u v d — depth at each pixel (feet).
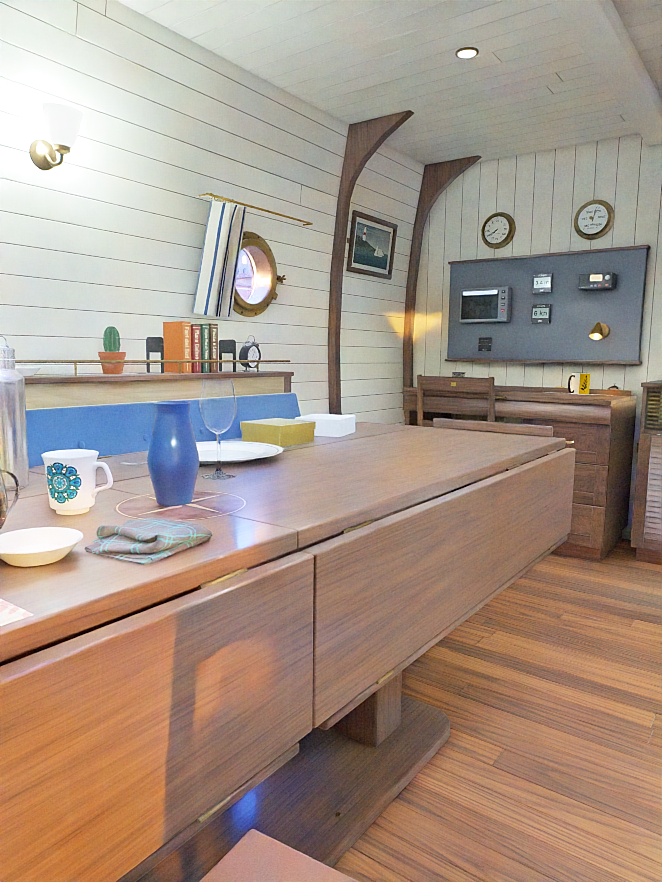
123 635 2.096
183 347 7.600
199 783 2.447
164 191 7.898
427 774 4.932
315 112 9.713
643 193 10.733
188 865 3.885
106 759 2.084
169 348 7.749
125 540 2.646
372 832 4.324
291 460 4.956
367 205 11.410
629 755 5.203
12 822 1.835
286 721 2.868
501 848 4.196
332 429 6.427
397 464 4.827
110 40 6.894
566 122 10.213
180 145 7.954
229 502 3.520
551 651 7.024
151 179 7.714
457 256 12.826
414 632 3.842
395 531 3.540
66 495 3.165
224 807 2.577
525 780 4.874
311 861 2.119
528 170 11.825
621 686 6.290
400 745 5.107
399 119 9.885
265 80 8.763
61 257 6.960
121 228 7.517
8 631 1.885
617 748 5.288
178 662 2.304
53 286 6.927
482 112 9.835
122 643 2.095
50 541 2.637
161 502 3.420
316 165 10.051
